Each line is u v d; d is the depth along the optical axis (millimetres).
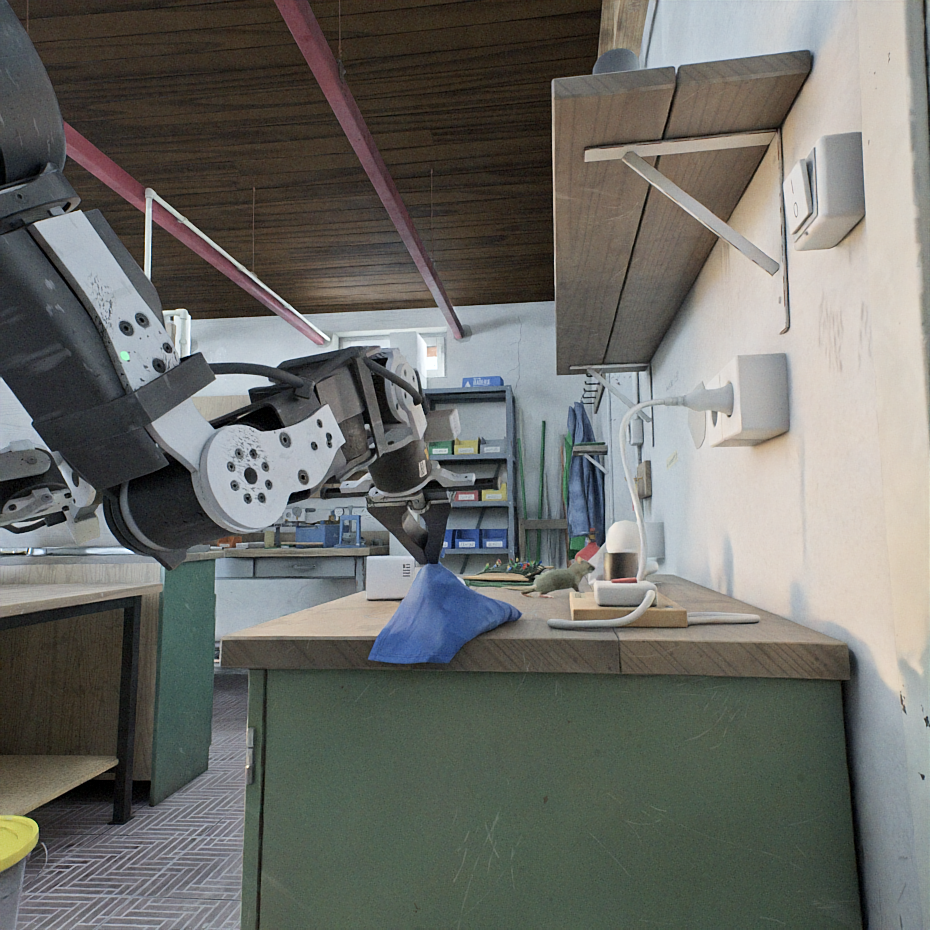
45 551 2636
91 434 331
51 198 309
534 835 606
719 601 889
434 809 619
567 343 1530
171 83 3245
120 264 343
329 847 628
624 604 677
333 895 624
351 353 442
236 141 3530
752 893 579
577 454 3264
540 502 4525
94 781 2750
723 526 1005
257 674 653
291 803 636
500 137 3454
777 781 584
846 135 535
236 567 4106
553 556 4525
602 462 3659
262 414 427
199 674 2784
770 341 768
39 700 2571
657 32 1544
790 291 702
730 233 730
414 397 540
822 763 581
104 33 3039
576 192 849
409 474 595
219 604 4798
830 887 572
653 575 1385
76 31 3038
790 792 582
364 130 2355
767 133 727
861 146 533
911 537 452
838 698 584
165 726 2548
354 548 3988
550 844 603
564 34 2964
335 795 632
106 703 2536
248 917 633
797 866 576
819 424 632
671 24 1368
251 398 468
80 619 2581
